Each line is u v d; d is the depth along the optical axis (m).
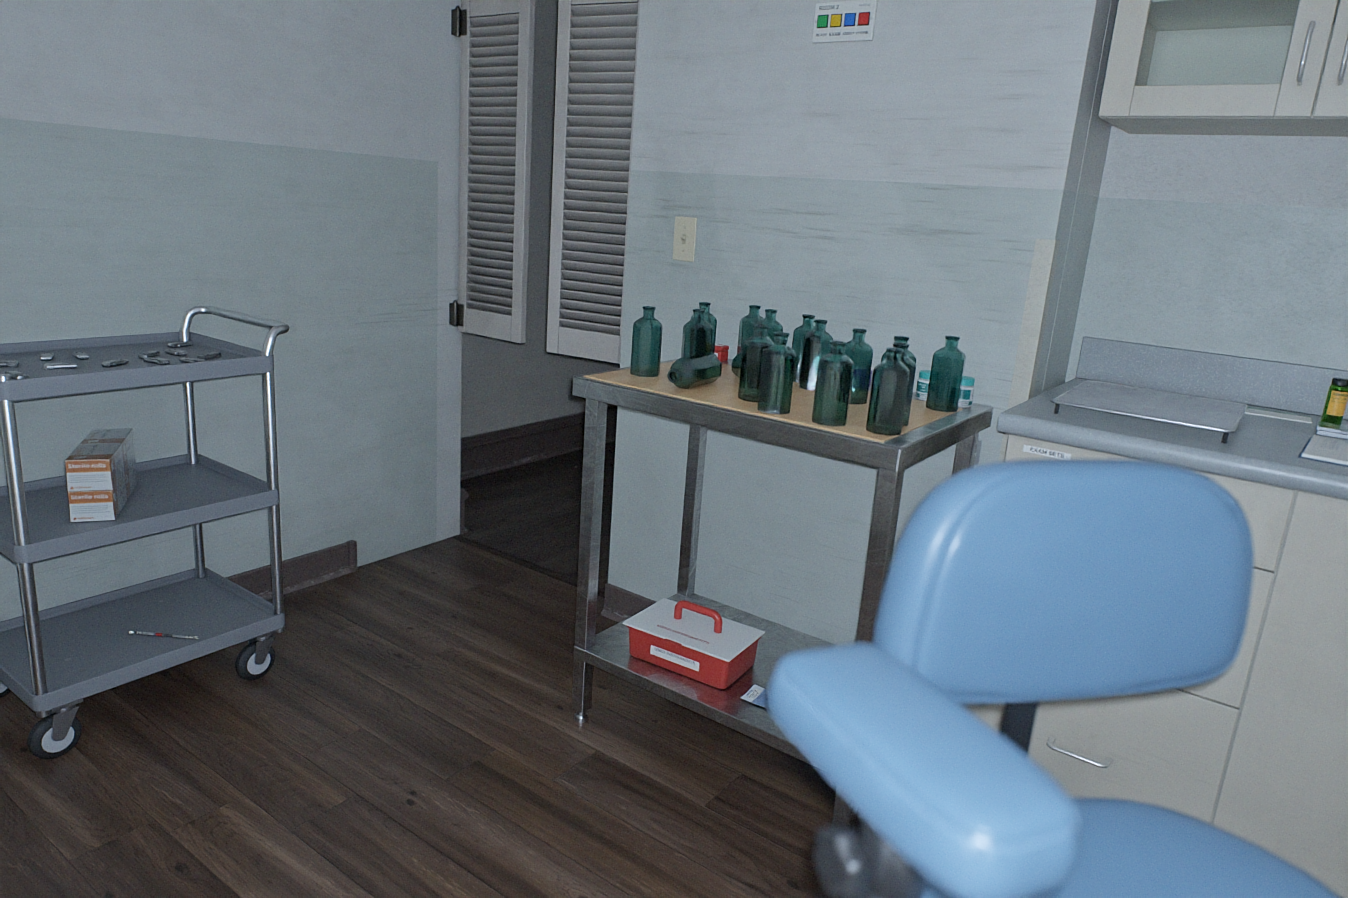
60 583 2.270
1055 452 1.670
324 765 1.973
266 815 1.806
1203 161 1.960
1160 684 0.976
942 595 0.869
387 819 1.819
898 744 0.621
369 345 2.862
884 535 1.632
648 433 2.581
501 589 2.910
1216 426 1.575
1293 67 1.578
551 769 2.014
